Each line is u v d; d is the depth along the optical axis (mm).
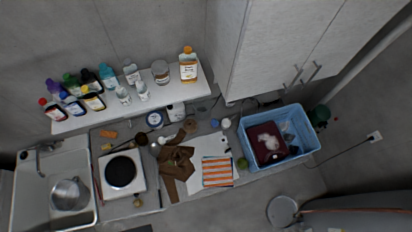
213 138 1332
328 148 1914
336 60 803
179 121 1381
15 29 597
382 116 1260
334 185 1912
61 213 1422
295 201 1990
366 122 1403
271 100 1463
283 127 1308
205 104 1387
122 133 1337
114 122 1376
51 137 1293
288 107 1246
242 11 493
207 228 1883
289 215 1926
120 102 917
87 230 1833
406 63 1042
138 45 853
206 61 1087
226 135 1343
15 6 538
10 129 1065
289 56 680
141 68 989
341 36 648
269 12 475
